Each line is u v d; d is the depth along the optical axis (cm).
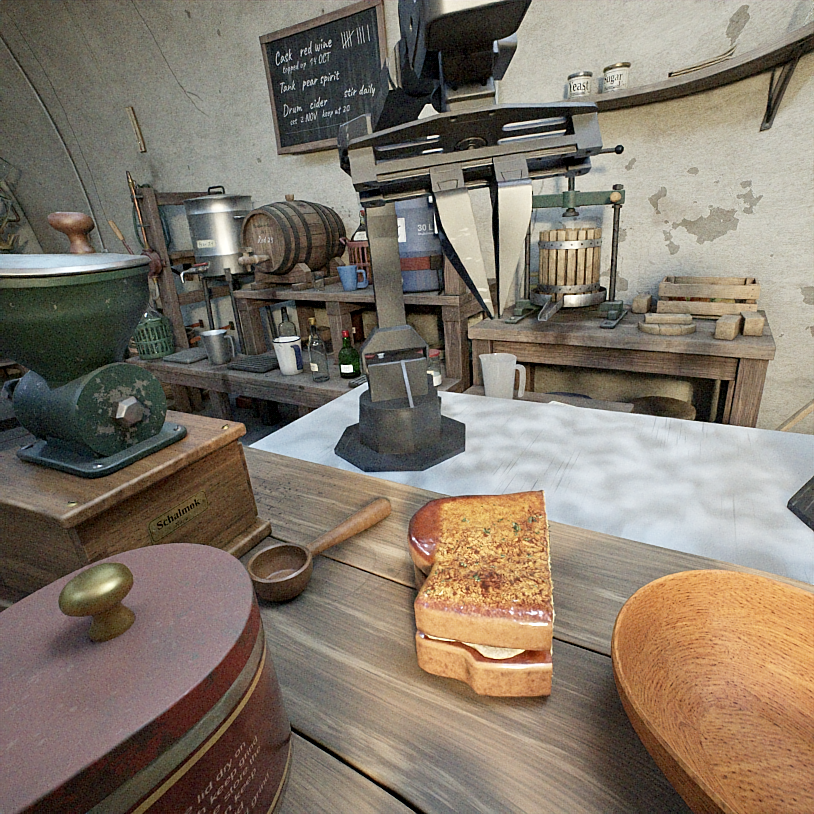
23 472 30.2
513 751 22.0
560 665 26.1
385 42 206.8
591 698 24.1
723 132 163.9
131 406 30.0
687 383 197.6
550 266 165.7
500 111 27.6
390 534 38.0
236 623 17.8
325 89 228.4
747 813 19.7
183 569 20.9
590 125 28.7
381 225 67.4
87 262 26.3
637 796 20.5
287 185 261.1
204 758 16.3
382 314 71.2
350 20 211.2
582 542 35.6
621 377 209.9
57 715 15.3
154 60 276.3
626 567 32.8
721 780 20.3
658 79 167.5
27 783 14.0
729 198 168.9
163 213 306.2
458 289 179.6
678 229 179.9
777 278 170.0
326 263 235.6
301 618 30.5
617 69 160.6
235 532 36.7
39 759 14.4
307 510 41.9
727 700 22.8
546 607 23.4
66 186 360.8
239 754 17.6
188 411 287.1
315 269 241.2
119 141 315.3
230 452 35.5
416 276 190.5
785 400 181.9
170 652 16.7
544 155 29.1
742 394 139.5
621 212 187.5
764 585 23.6
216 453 34.4
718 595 24.4
